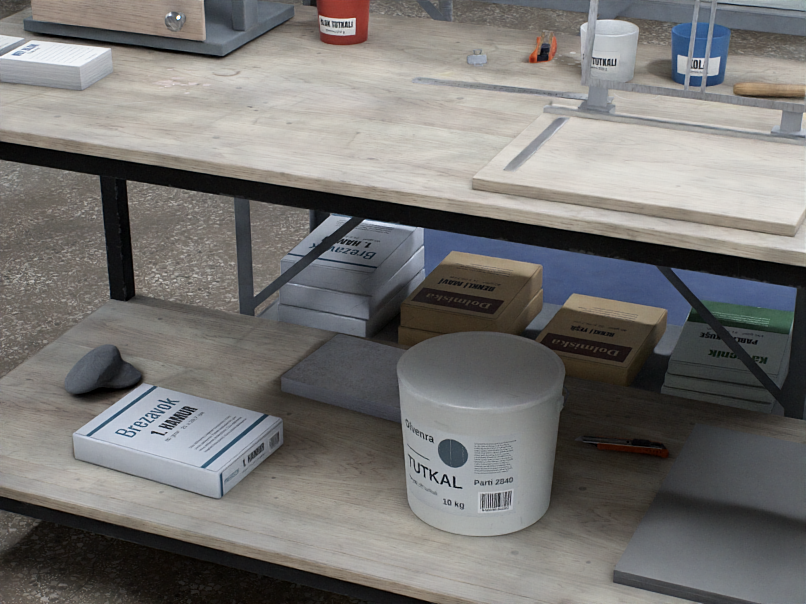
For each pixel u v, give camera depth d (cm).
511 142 243.7
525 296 359.4
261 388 320.3
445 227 233.9
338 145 248.2
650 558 263.9
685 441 301.5
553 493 285.9
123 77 278.1
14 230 452.9
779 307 396.9
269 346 336.3
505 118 258.7
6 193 477.3
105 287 419.7
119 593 301.7
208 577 306.0
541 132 247.5
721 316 348.1
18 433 305.3
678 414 310.4
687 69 248.1
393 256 361.5
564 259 422.7
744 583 257.7
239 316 348.8
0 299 413.6
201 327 344.2
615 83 252.5
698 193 225.4
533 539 273.2
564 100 266.4
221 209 465.7
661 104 264.3
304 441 302.1
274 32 301.4
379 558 268.5
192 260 434.4
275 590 302.3
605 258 423.1
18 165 497.5
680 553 265.1
